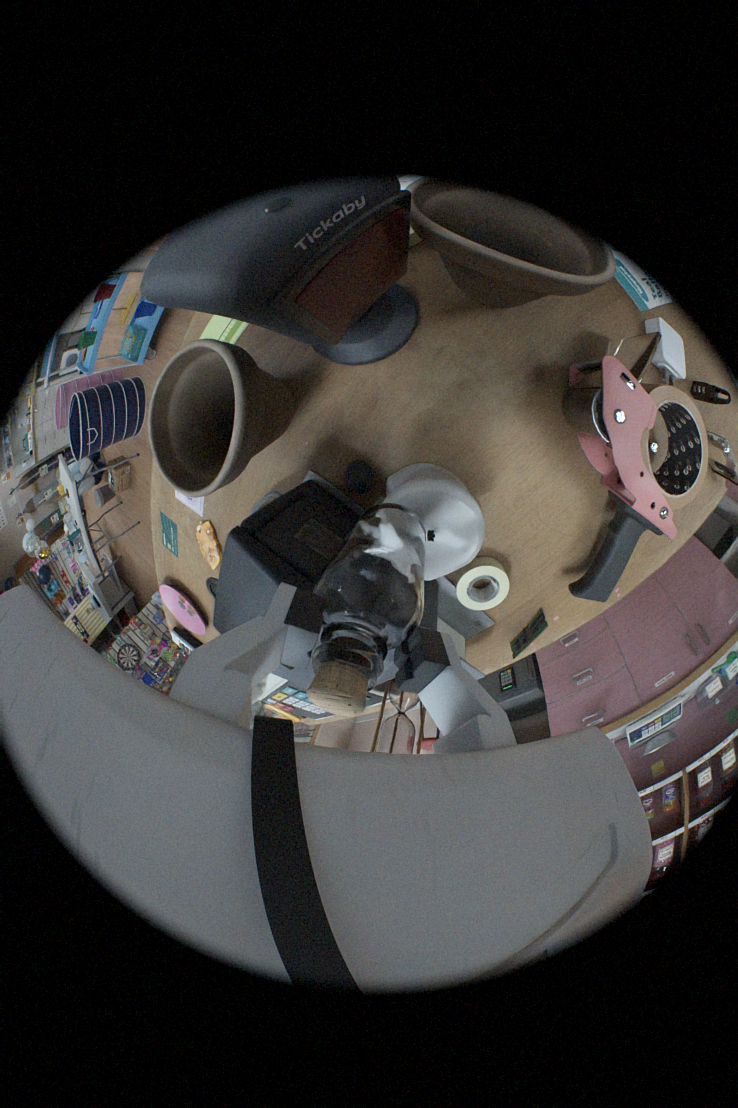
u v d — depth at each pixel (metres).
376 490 0.205
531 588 0.229
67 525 0.753
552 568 0.208
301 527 0.159
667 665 0.437
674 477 0.074
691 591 0.416
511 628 0.271
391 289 0.078
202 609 0.424
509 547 0.208
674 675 0.381
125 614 2.954
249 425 0.101
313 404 0.162
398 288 0.077
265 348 0.126
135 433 0.957
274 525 0.143
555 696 0.912
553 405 0.118
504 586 0.215
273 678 0.282
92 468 1.039
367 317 0.088
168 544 0.319
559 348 0.082
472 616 0.269
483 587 0.244
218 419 0.148
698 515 0.090
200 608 0.424
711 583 0.297
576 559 0.194
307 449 0.190
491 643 0.295
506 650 0.298
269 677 0.284
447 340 0.109
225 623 0.179
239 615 0.159
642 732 0.418
